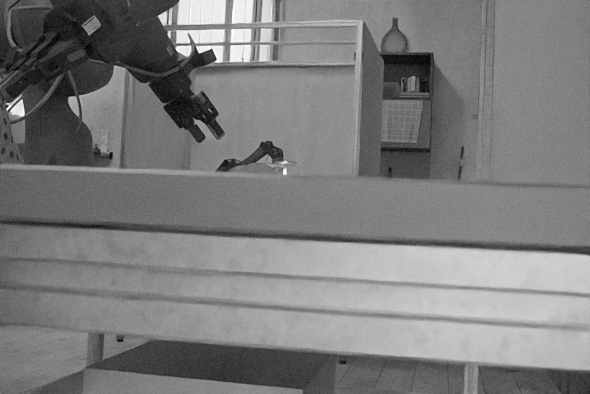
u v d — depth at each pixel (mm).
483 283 219
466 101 5209
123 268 252
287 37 5526
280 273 231
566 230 205
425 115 4941
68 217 236
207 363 1178
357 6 5420
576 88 794
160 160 4315
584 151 739
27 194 239
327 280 229
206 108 1300
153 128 4214
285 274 231
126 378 1081
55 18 813
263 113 4619
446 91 5244
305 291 239
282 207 222
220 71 4704
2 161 744
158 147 4287
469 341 219
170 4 928
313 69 4554
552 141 947
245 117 4647
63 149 1667
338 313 227
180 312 237
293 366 1189
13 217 240
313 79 4550
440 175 5223
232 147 4653
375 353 224
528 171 1181
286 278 232
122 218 232
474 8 5230
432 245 223
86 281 254
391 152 5296
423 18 5307
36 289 249
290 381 1076
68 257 246
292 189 222
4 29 1247
